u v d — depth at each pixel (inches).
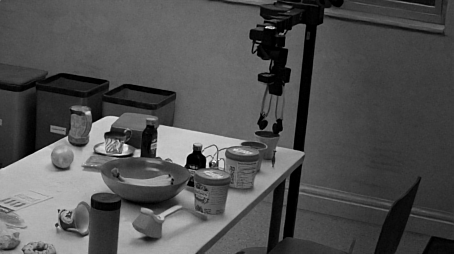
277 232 159.24
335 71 211.33
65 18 235.83
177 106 228.88
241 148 142.21
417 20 208.71
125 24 229.70
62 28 236.76
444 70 201.14
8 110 231.93
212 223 128.42
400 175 210.22
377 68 207.23
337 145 214.83
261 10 168.15
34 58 241.78
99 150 152.87
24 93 231.32
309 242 154.31
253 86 220.04
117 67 233.04
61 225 123.39
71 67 238.11
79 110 155.55
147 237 123.37
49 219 127.29
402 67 204.86
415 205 210.21
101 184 139.80
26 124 235.00
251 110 221.51
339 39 209.36
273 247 159.87
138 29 228.62
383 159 211.08
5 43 244.24
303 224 212.50
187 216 130.27
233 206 134.26
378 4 209.01
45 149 152.66
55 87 225.18
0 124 233.78
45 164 146.39
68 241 121.19
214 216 130.66
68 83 236.97
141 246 120.77
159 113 218.78
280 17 158.13
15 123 232.12
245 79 220.47
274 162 149.53
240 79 220.97
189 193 138.08
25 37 241.52
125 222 127.50
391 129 208.86
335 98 212.67
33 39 240.72
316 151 217.19
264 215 216.39
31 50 241.63
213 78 223.63
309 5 166.98
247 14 216.84
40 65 241.52
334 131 214.42
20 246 119.18
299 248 152.49
